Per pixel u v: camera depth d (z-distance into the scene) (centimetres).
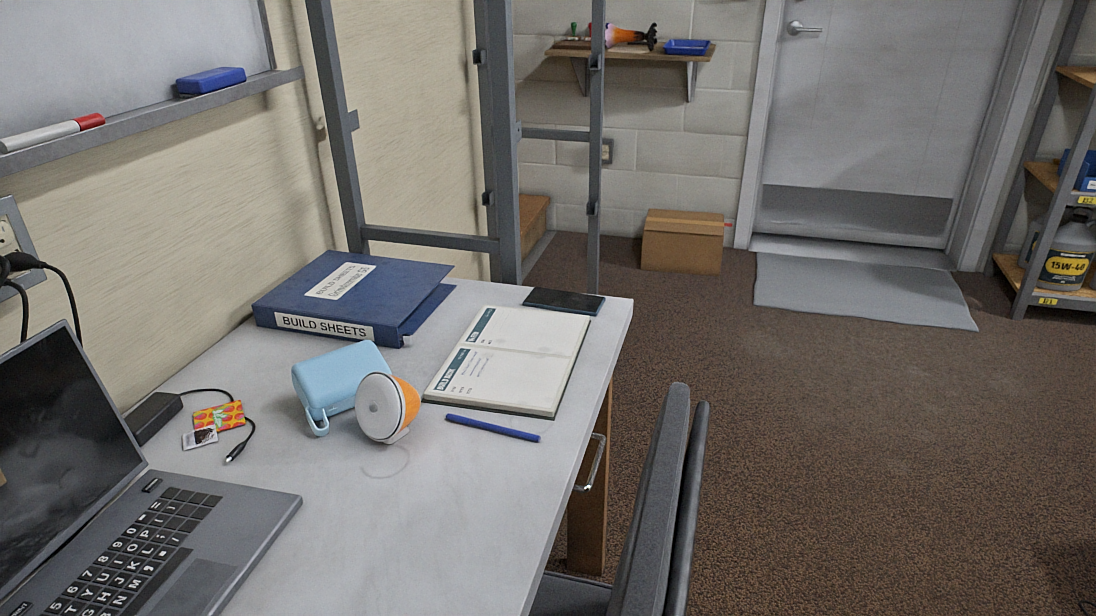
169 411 103.2
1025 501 190.7
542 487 91.2
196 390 109.8
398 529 84.9
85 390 83.9
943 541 178.4
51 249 91.5
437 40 195.8
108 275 100.5
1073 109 276.8
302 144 141.2
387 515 86.9
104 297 100.3
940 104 306.3
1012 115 282.2
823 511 187.7
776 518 185.6
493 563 80.3
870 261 326.6
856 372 246.0
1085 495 192.6
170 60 104.9
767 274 313.3
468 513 87.2
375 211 173.7
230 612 74.7
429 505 88.4
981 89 299.4
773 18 287.7
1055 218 256.1
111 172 98.8
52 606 73.4
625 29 305.9
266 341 123.6
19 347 76.6
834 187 335.3
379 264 140.6
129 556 79.2
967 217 312.5
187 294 115.8
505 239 143.0
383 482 92.1
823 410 226.8
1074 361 251.7
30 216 88.2
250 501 87.0
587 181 345.1
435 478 92.7
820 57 309.6
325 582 78.1
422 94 190.9
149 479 90.5
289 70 122.2
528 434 99.2
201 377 113.8
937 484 196.6
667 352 258.0
